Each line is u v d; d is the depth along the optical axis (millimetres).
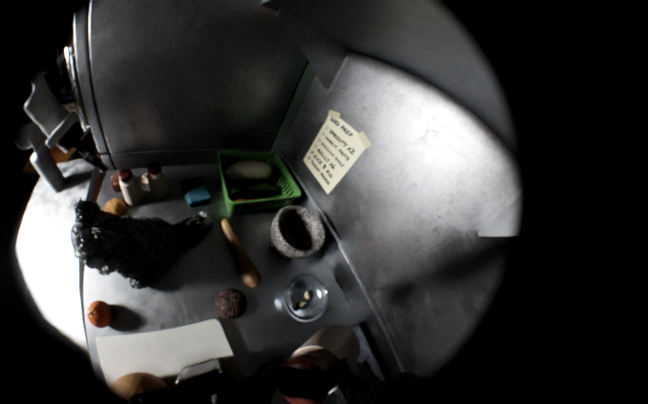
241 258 356
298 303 336
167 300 256
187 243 339
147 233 245
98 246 142
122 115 359
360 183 367
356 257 379
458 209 164
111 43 196
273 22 324
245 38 344
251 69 430
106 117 331
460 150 155
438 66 108
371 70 283
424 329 171
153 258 245
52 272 193
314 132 494
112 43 198
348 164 394
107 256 154
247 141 662
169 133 490
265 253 419
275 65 443
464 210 153
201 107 471
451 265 162
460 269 144
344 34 225
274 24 329
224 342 226
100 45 181
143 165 531
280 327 289
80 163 483
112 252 159
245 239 430
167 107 418
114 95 302
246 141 660
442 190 193
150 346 166
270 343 256
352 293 362
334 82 387
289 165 606
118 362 111
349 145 384
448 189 182
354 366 54
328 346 82
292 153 608
